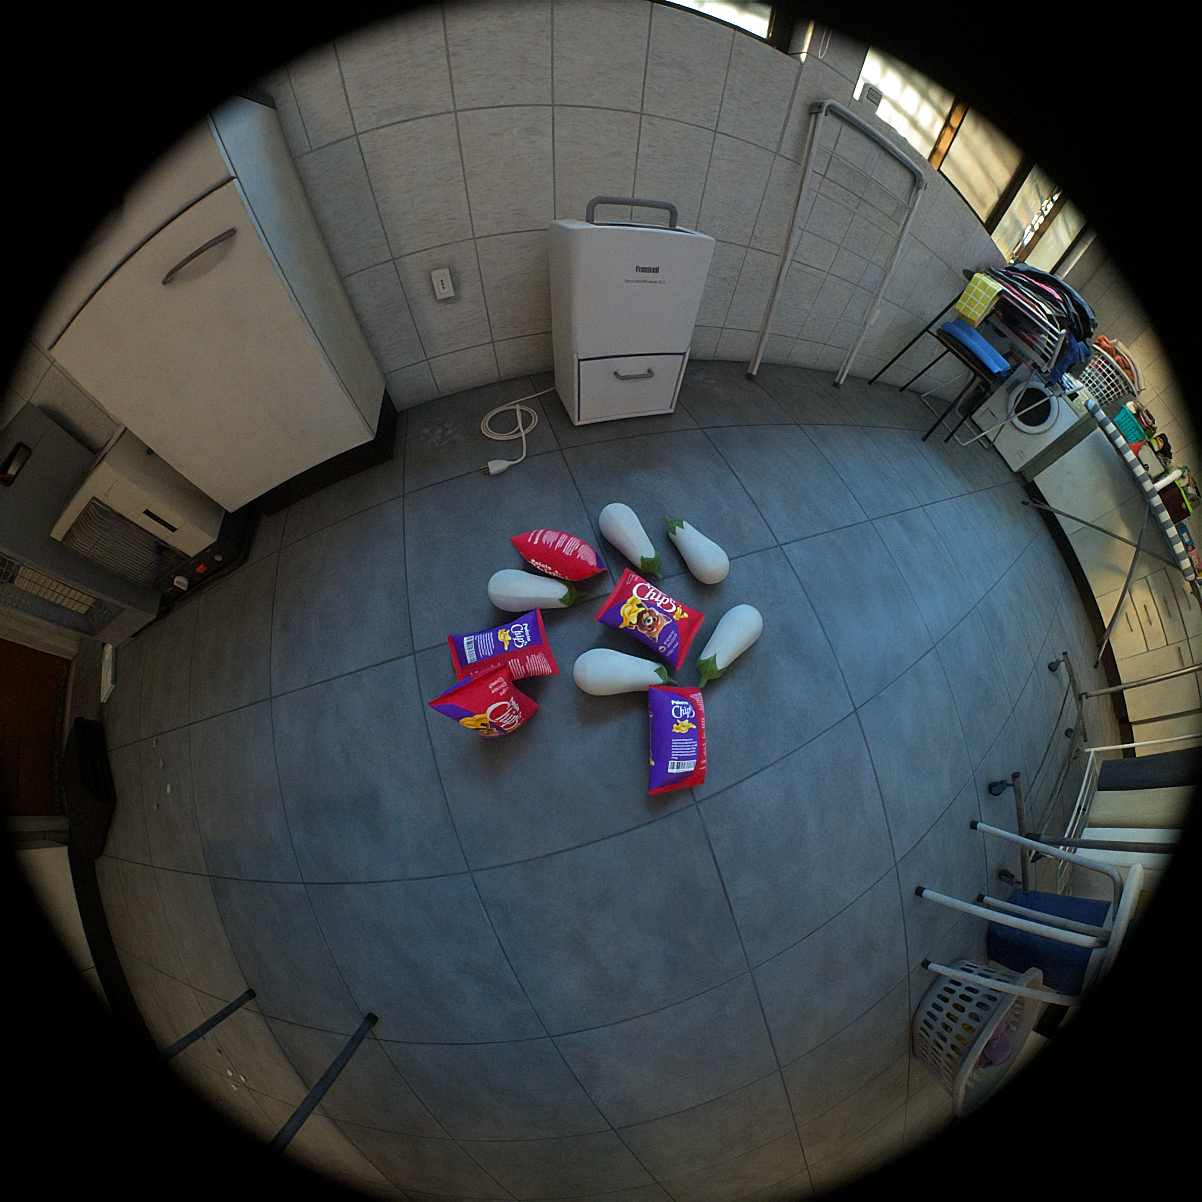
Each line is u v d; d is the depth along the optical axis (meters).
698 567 0.558
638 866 0.427
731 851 0.435
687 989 0.330
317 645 0.531
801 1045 0.236
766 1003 0.302
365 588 0.580
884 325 0.776
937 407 1.183
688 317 0.510
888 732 0.505
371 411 0.569
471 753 0.484
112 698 0.383
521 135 0.219
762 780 0.480
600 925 0.386
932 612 0.615
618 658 0.477
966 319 0.466
